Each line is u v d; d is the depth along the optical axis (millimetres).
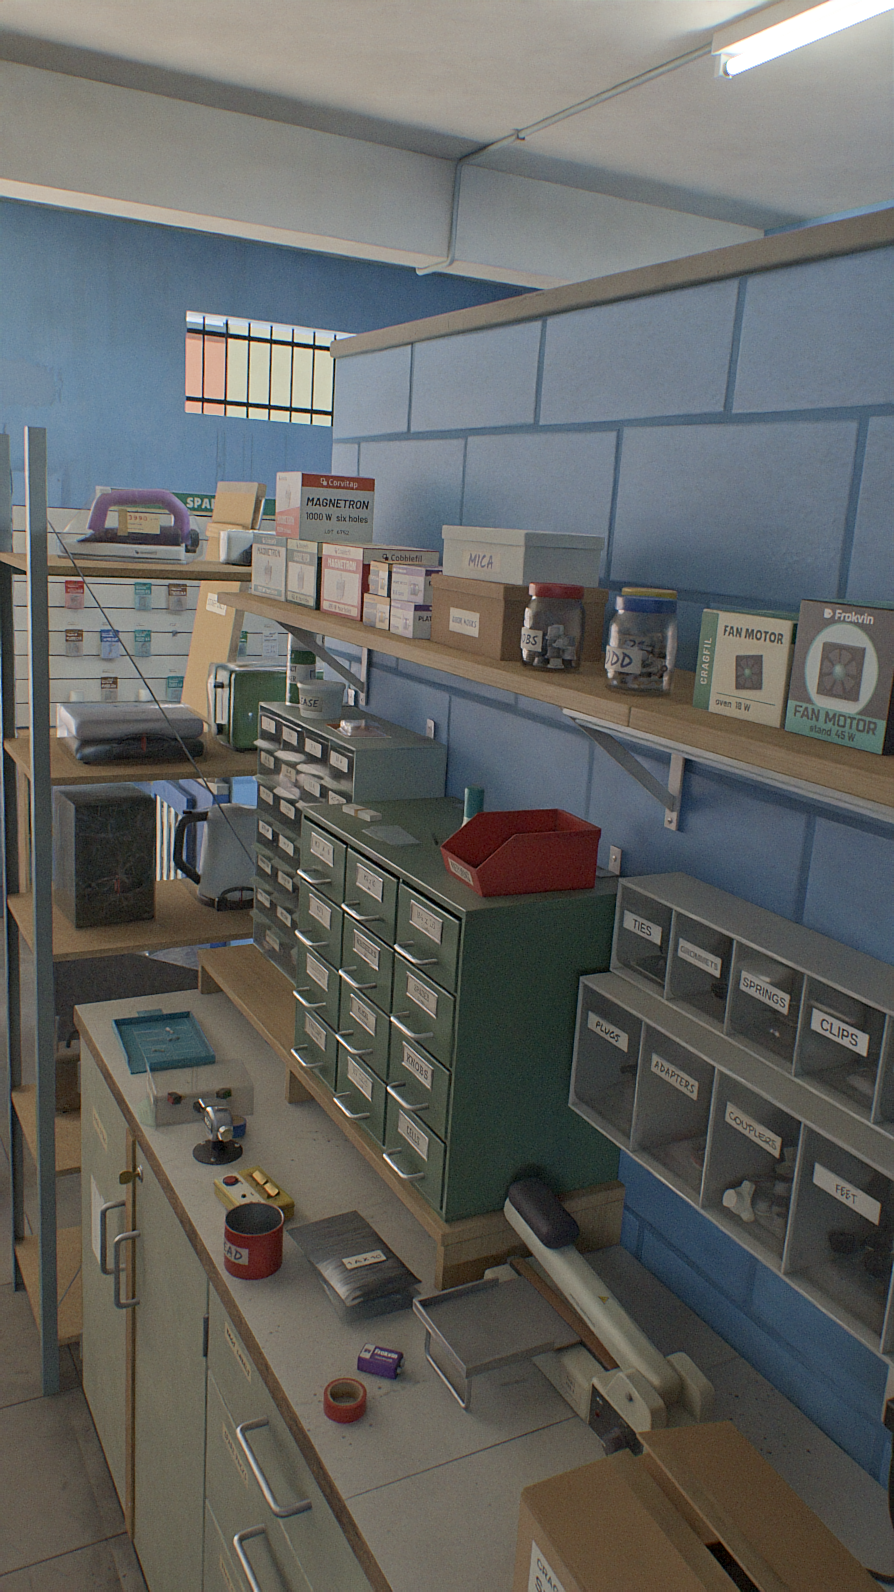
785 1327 1322
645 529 1463
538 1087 1476
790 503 1250
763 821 1310
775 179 3647
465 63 2873
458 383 1846
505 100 3109
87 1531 2139
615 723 1119
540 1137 1496
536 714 1702
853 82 2835
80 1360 2559
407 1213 1620
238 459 5209
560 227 3884
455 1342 1287
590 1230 1550
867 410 1156
